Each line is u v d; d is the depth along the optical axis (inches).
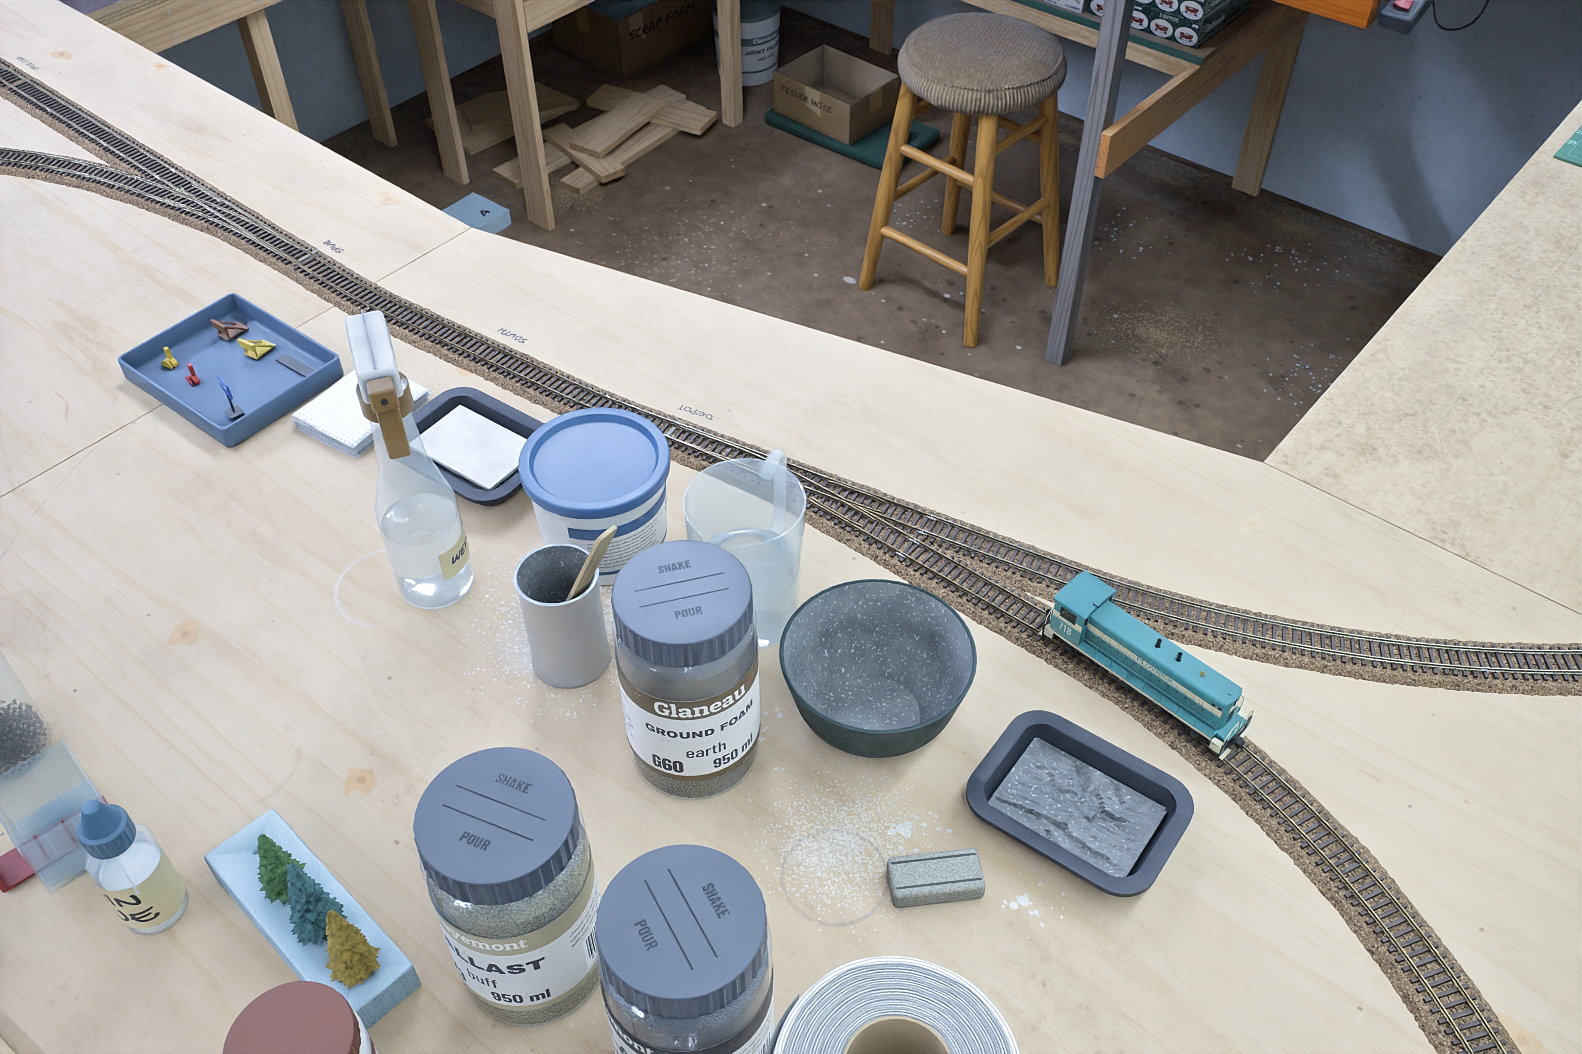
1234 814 34.63
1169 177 130.75
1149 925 32.54
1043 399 45.66
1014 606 39.18
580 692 37.40
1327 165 122.85
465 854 26.92
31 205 54.04
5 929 32.65
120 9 86.42
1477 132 112.73
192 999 31.42
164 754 36.08
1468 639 38.49
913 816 34.64
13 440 44.57
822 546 41.10
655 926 25.83
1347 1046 30.50
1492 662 37.57
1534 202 53.55
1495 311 48.80
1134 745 36.09
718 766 33.99
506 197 129.07
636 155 133.26
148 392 45.90
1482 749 35.94
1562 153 55.78
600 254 122.62
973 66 100.47
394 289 50.09
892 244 123.42
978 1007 21.89
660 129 135.94
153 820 34.70
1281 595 39.65
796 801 34.97
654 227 125.50
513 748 28.64
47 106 58.92
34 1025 31.02
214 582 40.25
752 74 142.30
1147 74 129.53
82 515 42.19
